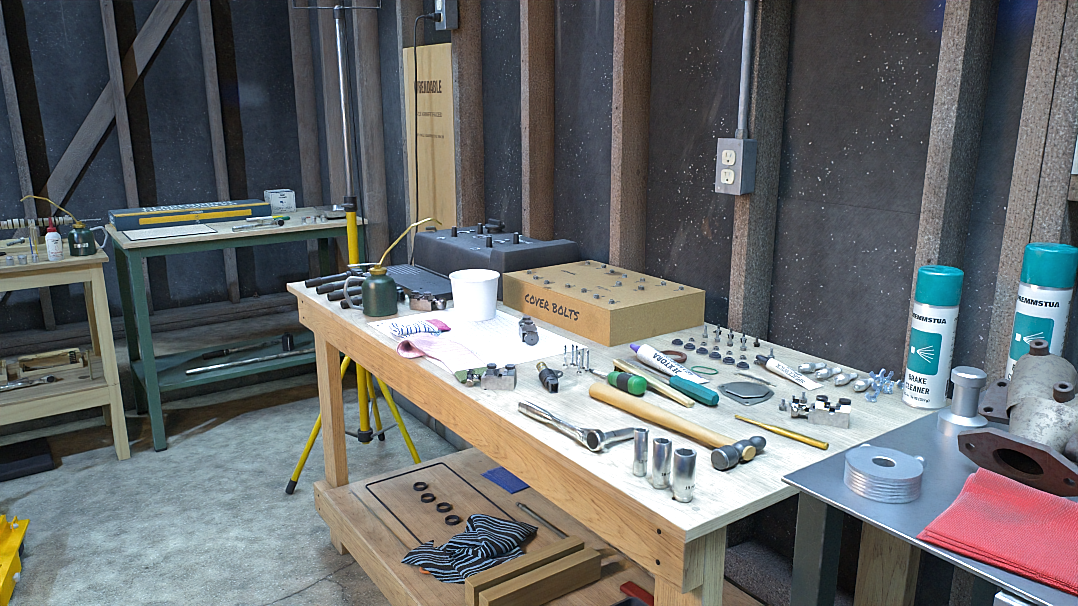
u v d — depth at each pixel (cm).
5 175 336.6
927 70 135.0
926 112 136.2
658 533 97.7
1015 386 93.6
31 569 218.9
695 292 167.1
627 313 156.6
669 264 195.0
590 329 160.0
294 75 381.0
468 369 135.1
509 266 188.9
